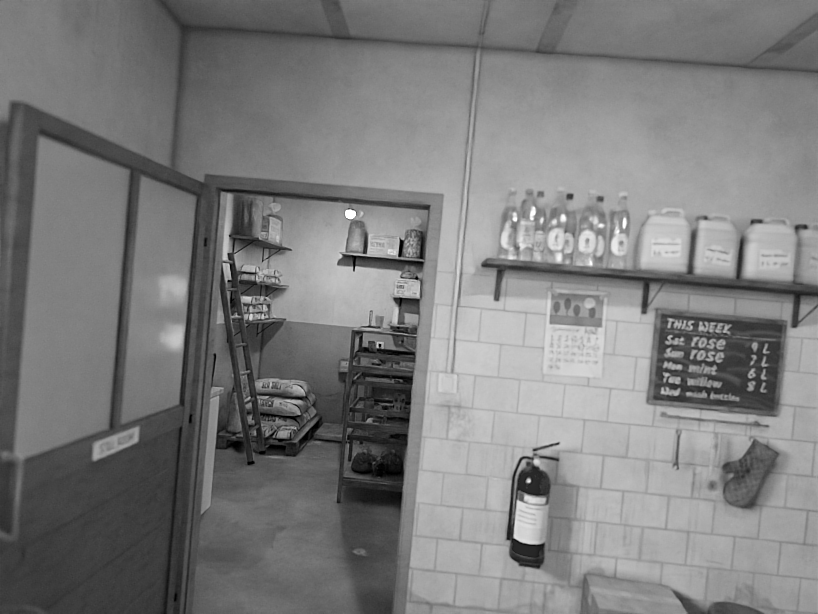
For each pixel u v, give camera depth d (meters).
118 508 1.921
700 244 2.136
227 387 5.463
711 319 2.289
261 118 2.375
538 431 2.344
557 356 2.331
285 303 6.405
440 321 2.355
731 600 2.320
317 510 3.975
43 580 1.593
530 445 2.346
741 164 2.291
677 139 2.300
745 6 1.851
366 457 4.326
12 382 1.403
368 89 2.353
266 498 4.111
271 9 2.162
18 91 1.507
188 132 2.389
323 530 3.654
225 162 2.384
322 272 6.381
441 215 2.345
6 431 1.399
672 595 2.213
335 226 6.366
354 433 4.340
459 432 2.358
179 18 2.307
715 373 2.292
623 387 2.326
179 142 2.392
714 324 2.289
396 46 2.345
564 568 2.348
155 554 2.194
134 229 1.852
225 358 5.337
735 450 2.310
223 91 2.380
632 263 2.316
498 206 2.337
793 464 2.300
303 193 2.369
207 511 3.786
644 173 2.308
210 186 2.386
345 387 6.325
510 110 2.328
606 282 2.322
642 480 2.328
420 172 2.349
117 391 1.844
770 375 2.283
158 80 2.220
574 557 2.346
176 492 2.296
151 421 2.056
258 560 3.180
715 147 2.294
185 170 2.392
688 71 2.294
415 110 2.346
